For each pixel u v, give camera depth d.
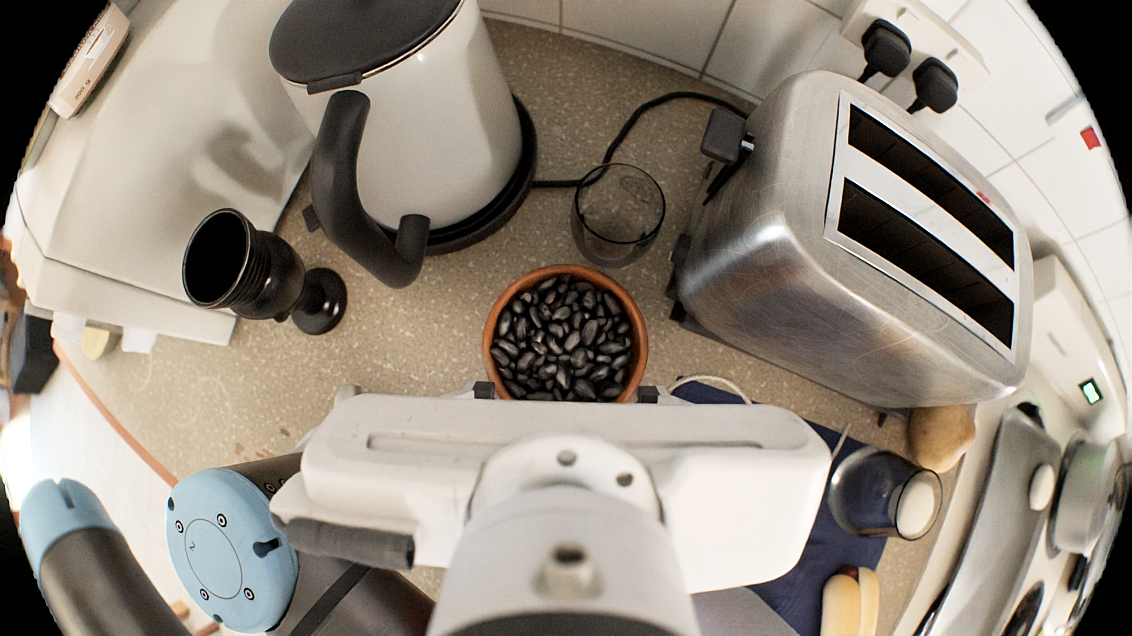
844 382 0.323
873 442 0.383
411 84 0.205
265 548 0.176
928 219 0.204
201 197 0.261
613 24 0.375
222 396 0.375
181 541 0.165
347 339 0.383
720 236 0.262
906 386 0.264
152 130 0.180
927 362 0.215
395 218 0.335
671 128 0.406
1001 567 0.351
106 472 1.204
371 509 0.136
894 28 0.200
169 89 0.176
